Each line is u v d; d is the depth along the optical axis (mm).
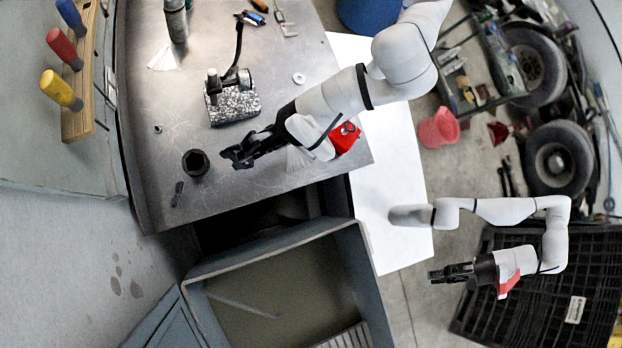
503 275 396
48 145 222
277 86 764
